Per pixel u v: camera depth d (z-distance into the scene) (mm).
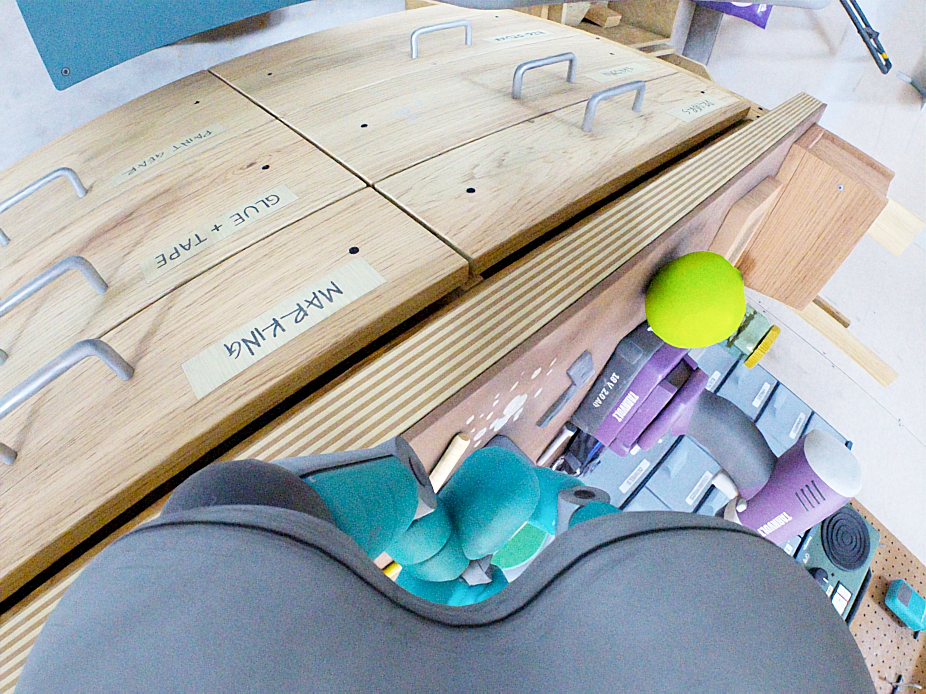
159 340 235
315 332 240
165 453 194
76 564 172
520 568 226
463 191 320
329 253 278
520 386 231
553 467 540
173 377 220
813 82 1443
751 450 310
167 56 612
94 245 290
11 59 418
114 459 189
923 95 1002
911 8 941
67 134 436
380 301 254
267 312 248
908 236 909
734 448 318
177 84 498
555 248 247
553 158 354
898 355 1041
